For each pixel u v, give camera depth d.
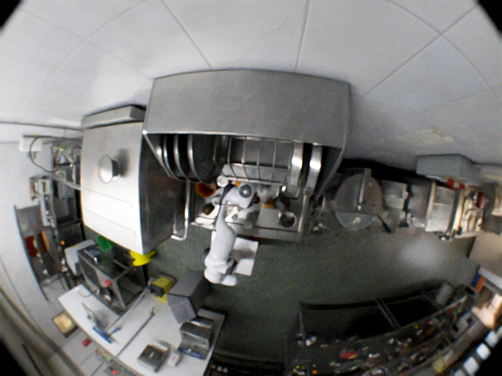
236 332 2.370
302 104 0.317
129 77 0.328
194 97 0.349
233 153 0.723
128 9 0.104
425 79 0.155
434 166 0.549
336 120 0.310
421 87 0.183
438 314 0.919
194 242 2.239
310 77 0.307
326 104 0.309
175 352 1.250
